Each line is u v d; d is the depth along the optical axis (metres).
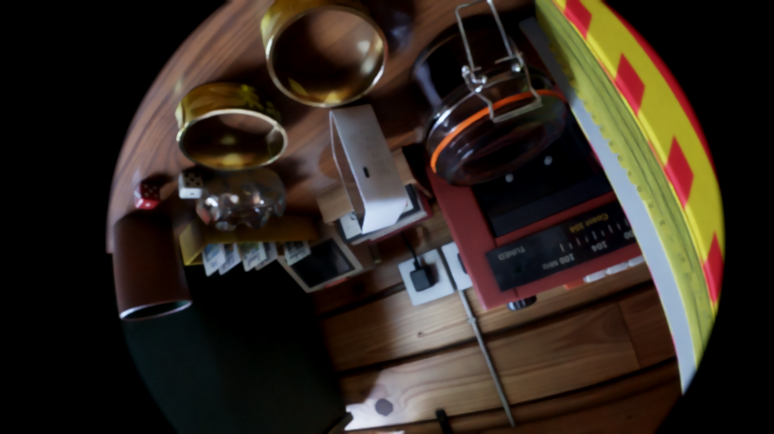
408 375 0.528
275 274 0.546
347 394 0.583
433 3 0.134
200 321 0.378
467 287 0.455
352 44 0.144
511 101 0.136
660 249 0.139
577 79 0.146
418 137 0.277
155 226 0.213
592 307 0.416
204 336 0.374
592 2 0.104
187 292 0.225
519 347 0.453
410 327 0.527
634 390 0.383
